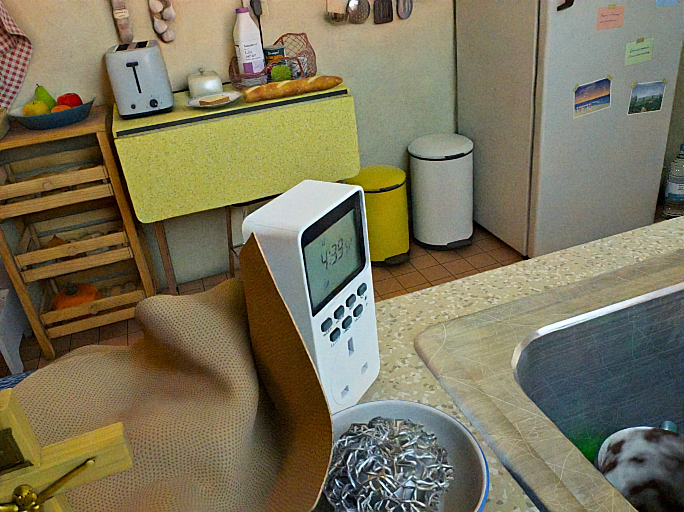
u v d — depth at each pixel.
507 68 1.971
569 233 2.108
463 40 2.195
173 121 1.666
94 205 2.090
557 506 0.260
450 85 2.376
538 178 1.962
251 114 1.713
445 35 2.278
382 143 2.387
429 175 2.224
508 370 0.346
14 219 2.008
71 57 1.888
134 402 0.313
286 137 1.770
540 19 1.747
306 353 0.246
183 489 0.249
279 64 1.960
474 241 2.408
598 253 0.459
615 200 2.113
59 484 0.162
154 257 2.273
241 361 0.285
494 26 1.982
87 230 2.109
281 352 0.271
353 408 0.298
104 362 0.337
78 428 0.289
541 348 0.381
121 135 1.636
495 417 0.311
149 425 0.265
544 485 0.270
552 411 0.408
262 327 0.284
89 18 1.858
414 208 2.366
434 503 0.246
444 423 0.286
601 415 0.427
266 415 0.315
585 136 1.944
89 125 1.717
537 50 1.816
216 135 1.700
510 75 1.965
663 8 1.830
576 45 1.784
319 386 0.245
